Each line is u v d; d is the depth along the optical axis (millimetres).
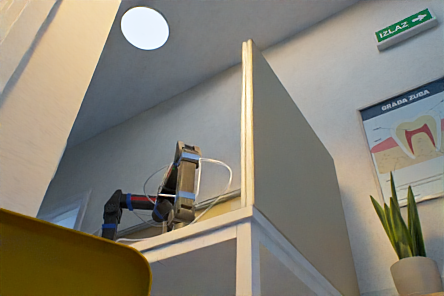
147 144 3183
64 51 1124
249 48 1377
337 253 1378
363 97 2212
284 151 1285
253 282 855
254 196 971
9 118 902
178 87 3332
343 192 1931
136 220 2693
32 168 906
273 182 1109
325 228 1364
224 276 1169
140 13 2806
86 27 1243
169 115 3256
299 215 1193
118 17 2903
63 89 1070
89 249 470
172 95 3397
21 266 430
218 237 970
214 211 2063
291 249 1066
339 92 2335
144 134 3300
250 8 2807
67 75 1100
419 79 2075
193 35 2977
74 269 454
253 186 990
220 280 1189
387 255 1649
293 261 1076
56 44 1108
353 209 1851
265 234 988
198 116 3011
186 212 1274
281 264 1024
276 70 2800
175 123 3134
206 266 1131
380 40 2331
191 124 3001
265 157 1124
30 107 960
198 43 3023
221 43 3014
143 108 3518
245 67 1325
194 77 3251
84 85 1142
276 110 1365
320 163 1615
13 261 429
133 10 2818
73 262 457
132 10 2820
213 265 1125
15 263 428
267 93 1345
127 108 3527
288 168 1260
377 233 1724
